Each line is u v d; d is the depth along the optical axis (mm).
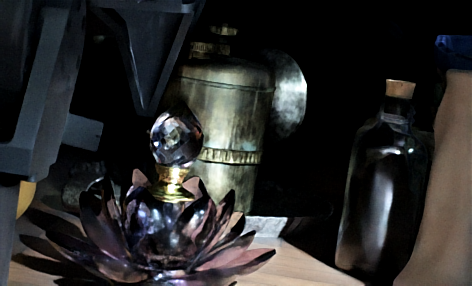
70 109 1225
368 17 1116
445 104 665
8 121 456
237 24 1755
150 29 779
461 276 650
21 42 433
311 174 1045
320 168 1086
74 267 632
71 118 937
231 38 1738
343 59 2562
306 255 738
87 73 1031
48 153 450
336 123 1449
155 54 786
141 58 788
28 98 434
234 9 1727
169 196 588
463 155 651
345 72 2297
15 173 429
